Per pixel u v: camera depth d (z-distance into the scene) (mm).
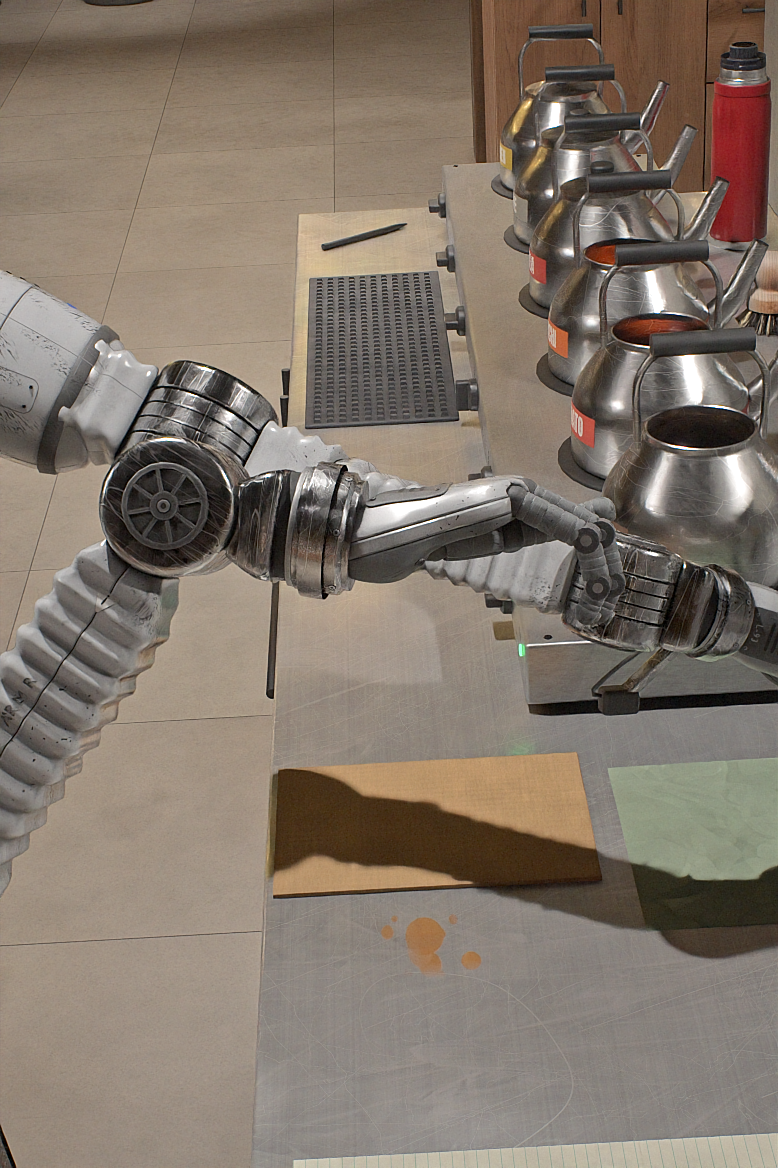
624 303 2061
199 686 3538
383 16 8335
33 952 2891
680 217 2085
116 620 960
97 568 960
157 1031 2724
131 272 5567
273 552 956
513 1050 1305
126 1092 2619
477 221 2647
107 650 960
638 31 5316
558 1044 1308
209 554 950
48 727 965
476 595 1862
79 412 1421
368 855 1499
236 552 952
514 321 2309
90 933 2923
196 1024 2732
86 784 3276
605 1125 1240
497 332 2280
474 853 1494
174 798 3227
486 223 2638
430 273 2657
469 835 1515
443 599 1858
